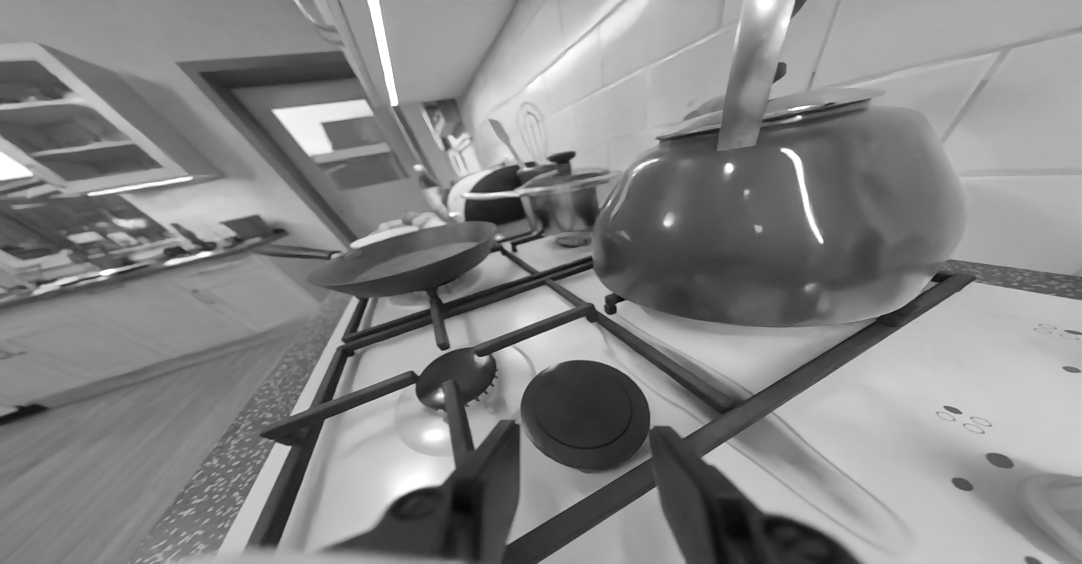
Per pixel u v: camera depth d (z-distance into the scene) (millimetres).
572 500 112
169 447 1156
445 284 329
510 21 549
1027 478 87
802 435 118
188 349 1712
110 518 905
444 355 191
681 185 128
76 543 848
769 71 90
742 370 154
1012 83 164
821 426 119
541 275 305
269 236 1846
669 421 134
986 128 178
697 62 301
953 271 204
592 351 191
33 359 1440
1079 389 114
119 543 823
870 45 200
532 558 88
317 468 147
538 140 705
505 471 69
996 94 170
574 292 277
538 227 369
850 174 99
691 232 125
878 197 99
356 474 140
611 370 165
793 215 106
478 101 922
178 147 1482
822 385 137
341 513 124
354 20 460
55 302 1356
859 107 109
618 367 173
